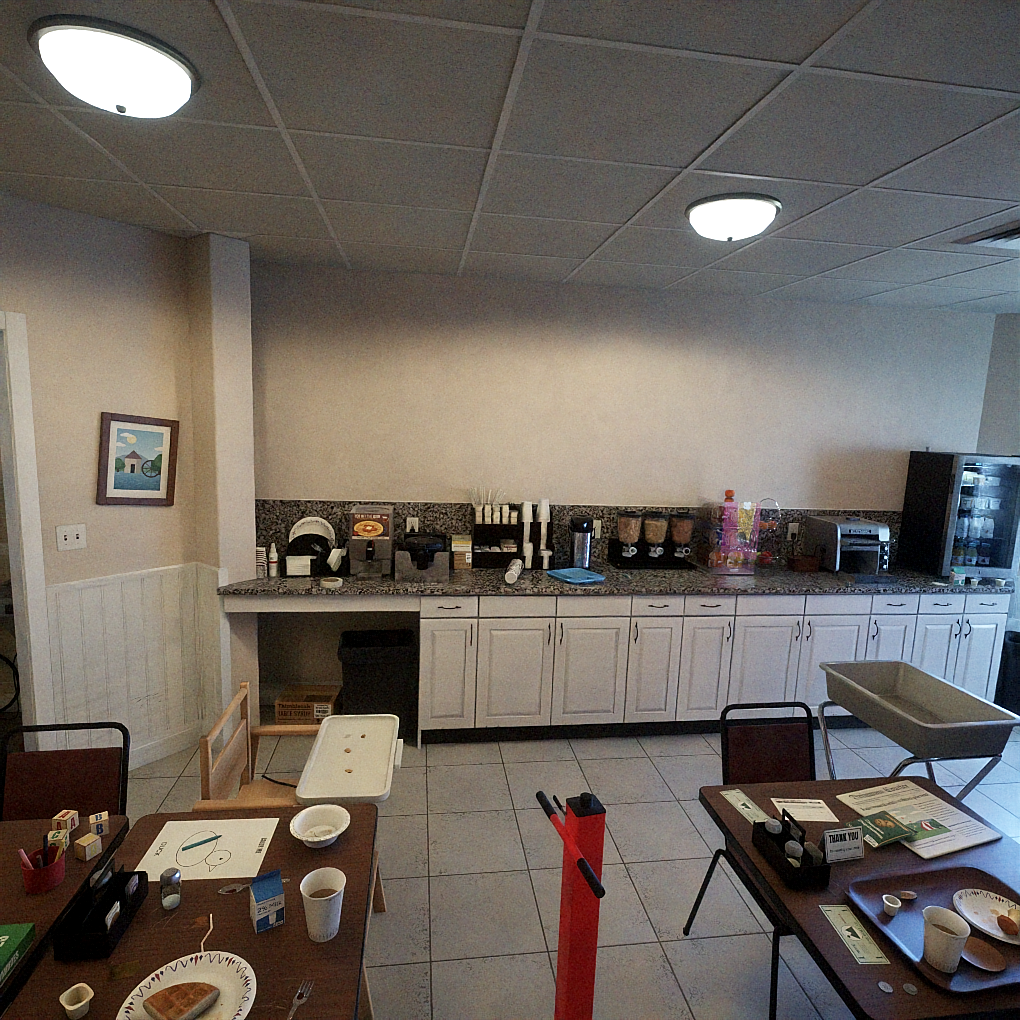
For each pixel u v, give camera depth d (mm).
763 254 2979
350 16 1291
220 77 1553
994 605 3833
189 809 2884
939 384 4249
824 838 1610
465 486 3899
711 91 1529
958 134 1701
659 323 3917
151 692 3212
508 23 1294
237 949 1269
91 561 2927
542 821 2897
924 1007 1200
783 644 3669
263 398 3656
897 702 2426
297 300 3602
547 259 3232
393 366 3731
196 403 3178
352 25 1321
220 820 1659
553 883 2515
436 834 2779
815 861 1521
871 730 3892
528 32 1315
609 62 1421
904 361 4188
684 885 2531
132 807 2882
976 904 1462
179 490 3209
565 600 3438
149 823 1637
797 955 2218
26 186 2418
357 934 1317
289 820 1671
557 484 3980
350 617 3921
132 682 3132
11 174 2293
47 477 2751
